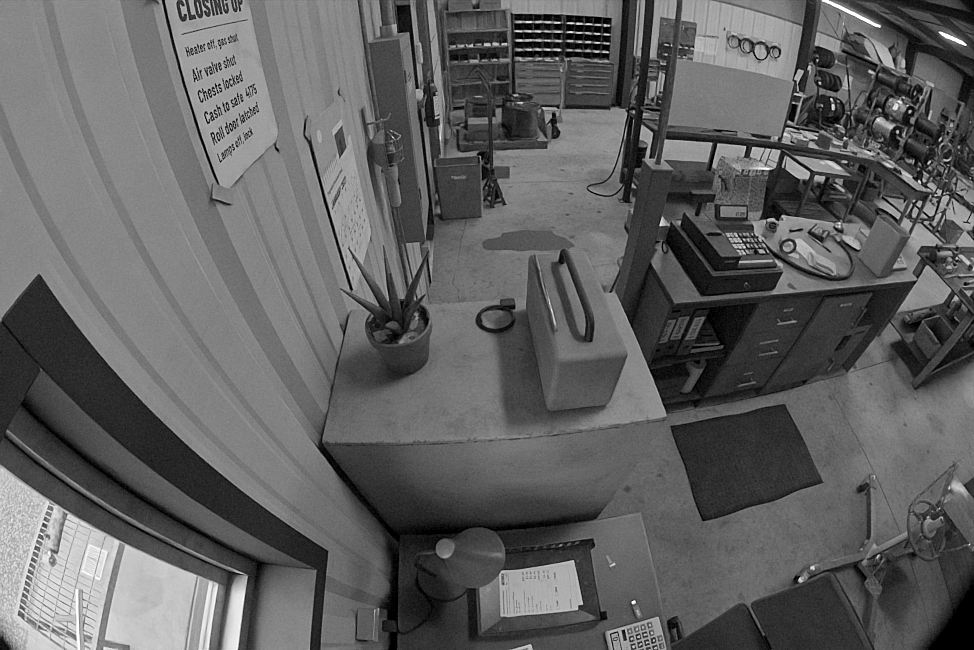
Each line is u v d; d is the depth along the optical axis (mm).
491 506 989
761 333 1685
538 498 965
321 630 522
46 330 183
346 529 767
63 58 170
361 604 803
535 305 794
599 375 658
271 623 489
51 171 183
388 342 772
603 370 649
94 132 224
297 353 660
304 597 534
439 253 3415
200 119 377
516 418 736
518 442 726
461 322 936
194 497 327
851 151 3244
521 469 818
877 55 4961
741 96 2936
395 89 1335
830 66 5527
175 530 395
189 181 388
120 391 256
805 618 676
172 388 331
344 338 915
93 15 185
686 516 1641
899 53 4743
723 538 1512
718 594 1304
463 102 6801
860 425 1785
